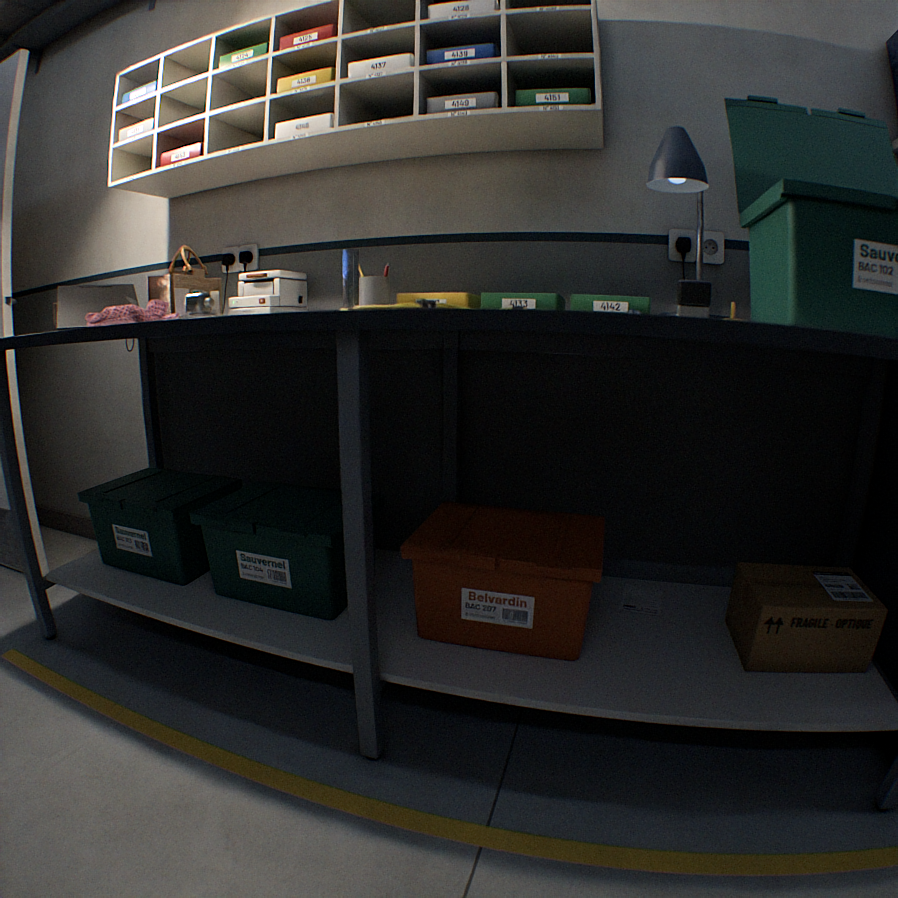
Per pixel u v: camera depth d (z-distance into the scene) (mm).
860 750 936
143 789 900
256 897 702
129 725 1080
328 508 1303
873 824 727
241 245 1599
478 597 1092
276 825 865
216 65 1205
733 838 791
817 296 692
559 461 1472
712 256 1220
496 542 1116
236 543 1248
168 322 891
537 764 1044
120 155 1380
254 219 1565
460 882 762
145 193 1519
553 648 1077
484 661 1085
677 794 924
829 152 878
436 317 752
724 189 1177
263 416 1716
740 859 740
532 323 716
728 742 1051
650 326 672
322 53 1154
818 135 885
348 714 1202
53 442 2097
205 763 1002
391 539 1681
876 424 1118
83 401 1974
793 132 902
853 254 655
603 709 922
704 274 1246
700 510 1387
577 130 1117
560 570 994
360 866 790
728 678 978
